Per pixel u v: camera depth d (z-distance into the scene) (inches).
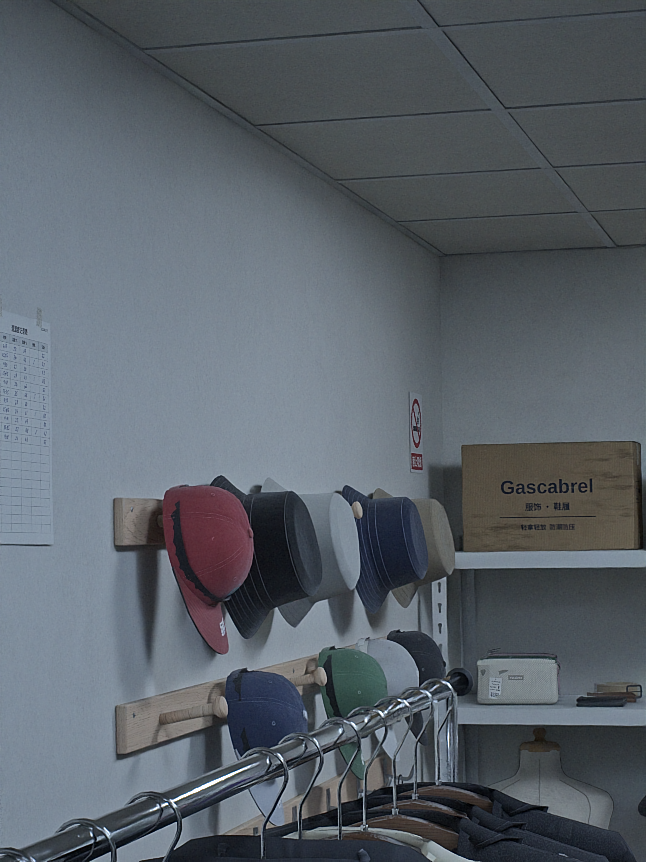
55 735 104.88
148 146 121.72
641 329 205.66
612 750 204.57
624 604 204.90
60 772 105.41
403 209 180.23
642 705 192.22
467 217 185.38
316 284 160.54
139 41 116.86
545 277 208.39
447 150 152.18
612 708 189.57
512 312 209.11
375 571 161.28
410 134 145.72
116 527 113.97
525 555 191.70
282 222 151.06
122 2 108.13
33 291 103.58
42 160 105.24
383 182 165.99
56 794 104.80
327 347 163.48
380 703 83.79
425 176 162.66
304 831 80.78
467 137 147.16
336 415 165.83
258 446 143.18
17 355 101.23
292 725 127.41
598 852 91.11
